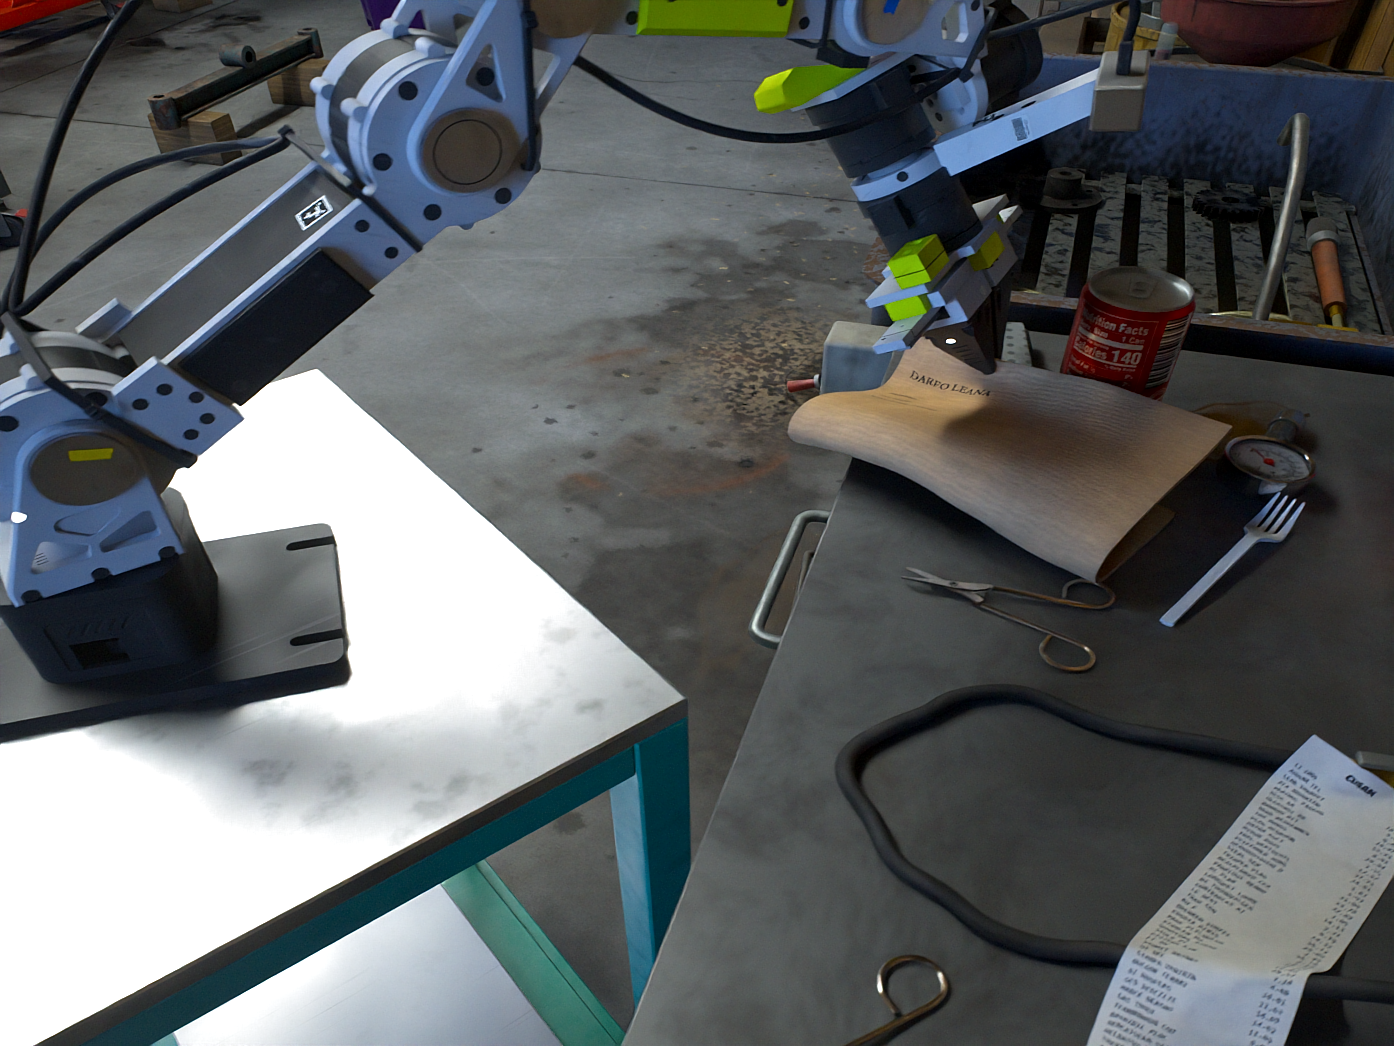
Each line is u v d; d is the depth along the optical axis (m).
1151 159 1.507
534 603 0.627
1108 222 1.396
